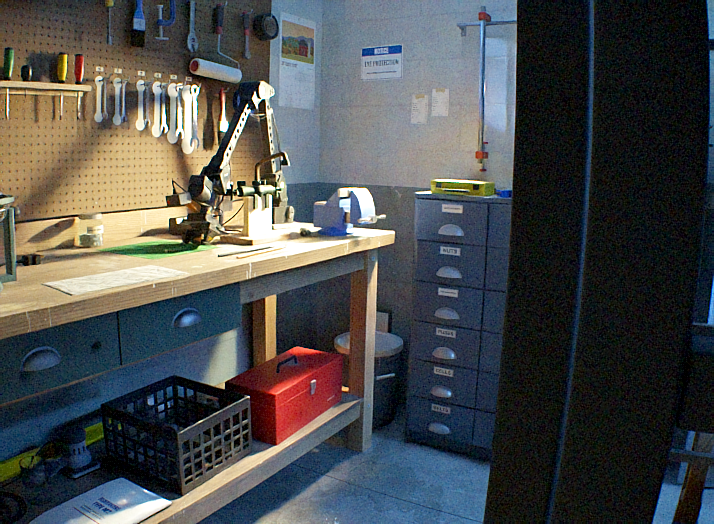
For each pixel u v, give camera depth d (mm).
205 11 2183
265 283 1794
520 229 269
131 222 2013
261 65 2504
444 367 2356
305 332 3041
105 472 1680
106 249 1761
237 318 1679
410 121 2714
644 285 188
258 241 1929
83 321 1232
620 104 185
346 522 1910
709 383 184
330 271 2098
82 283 1287
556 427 272
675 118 176
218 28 2200
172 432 1571
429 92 2648
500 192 2201
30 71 1546
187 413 1992
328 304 3070
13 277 1248
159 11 1951
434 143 2668
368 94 2806
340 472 2247
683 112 174
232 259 1656
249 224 1961
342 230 2191
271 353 2639
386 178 2813
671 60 174
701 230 177
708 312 2144
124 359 1340
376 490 2120
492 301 2222
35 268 1446
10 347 1077
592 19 251
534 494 281
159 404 1937
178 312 1477
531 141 262
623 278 191
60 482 1587
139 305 1302
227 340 2536
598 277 196
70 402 1863
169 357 2252
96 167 1857
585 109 249
